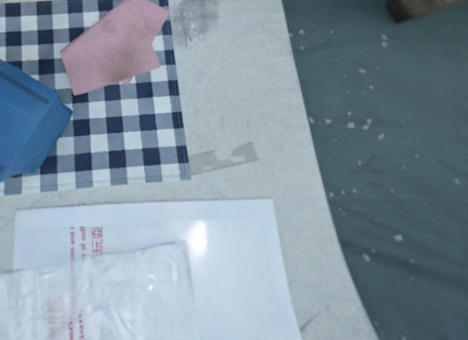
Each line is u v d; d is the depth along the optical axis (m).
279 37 0.688
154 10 0.702
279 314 0.564
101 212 0.601
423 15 1.417
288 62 0.675
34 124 0.449
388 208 1.287
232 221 0.597
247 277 0.575
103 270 0.571
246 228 0.594
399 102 1.381
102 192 0.615
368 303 1.218
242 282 0.574
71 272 0.578
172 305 0.559
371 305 1.217
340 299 0.576
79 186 0.617
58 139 0.638
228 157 0.630
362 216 1.279
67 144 0.636
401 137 1.348
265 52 0.680
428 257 1.255
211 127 0.643
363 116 1.368
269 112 0.650
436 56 1.426
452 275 1.247
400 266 1.245
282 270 0.578
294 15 1.477
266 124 0.644
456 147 1.342
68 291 0.547
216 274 0.576
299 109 0.651
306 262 0.587
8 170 0.444
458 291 1.238
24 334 0.538
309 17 1.474
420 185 1.308
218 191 0.615
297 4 1.490
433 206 1.292
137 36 0.687
